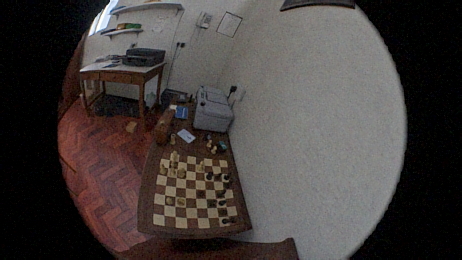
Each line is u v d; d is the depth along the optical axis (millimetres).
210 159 461
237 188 415
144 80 687
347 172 113
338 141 149
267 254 107
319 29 164
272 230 219
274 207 254
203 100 580
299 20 231
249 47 642
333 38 131
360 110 103
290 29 287
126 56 543
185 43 946
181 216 235
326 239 72
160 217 199
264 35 476
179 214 237
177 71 1182
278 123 329
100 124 664
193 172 379
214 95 683
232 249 202
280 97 336
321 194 150
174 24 749
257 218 295
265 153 357
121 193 450
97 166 401
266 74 426
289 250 113
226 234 245
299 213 177
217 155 513
